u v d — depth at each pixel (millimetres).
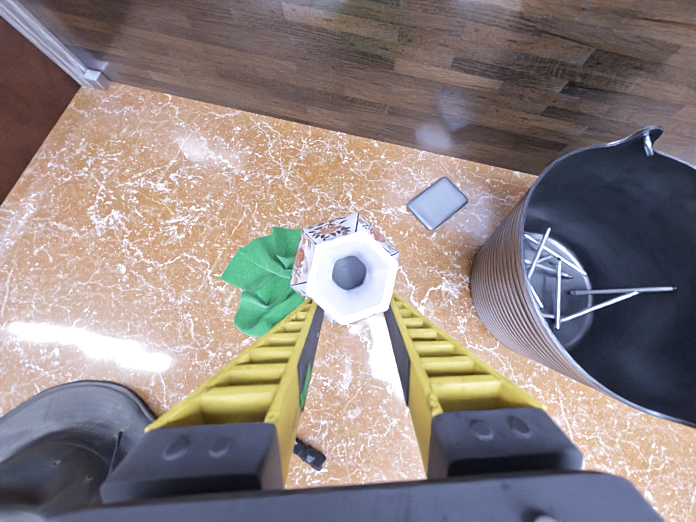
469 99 446
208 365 456
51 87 630
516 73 390
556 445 58
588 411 463
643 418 463
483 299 433
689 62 331
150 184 541
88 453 376
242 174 556
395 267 136
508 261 325
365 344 476
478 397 80
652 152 329
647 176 372
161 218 523
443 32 360
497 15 329
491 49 367
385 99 484
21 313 466
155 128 577
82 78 574
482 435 60
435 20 349
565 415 459
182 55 492
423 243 532
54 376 442
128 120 579
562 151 506
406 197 558
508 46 359
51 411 415
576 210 461
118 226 515
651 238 413
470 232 543
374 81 454
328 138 589
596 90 387
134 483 51
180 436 60
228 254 510
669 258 400
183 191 540
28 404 417
